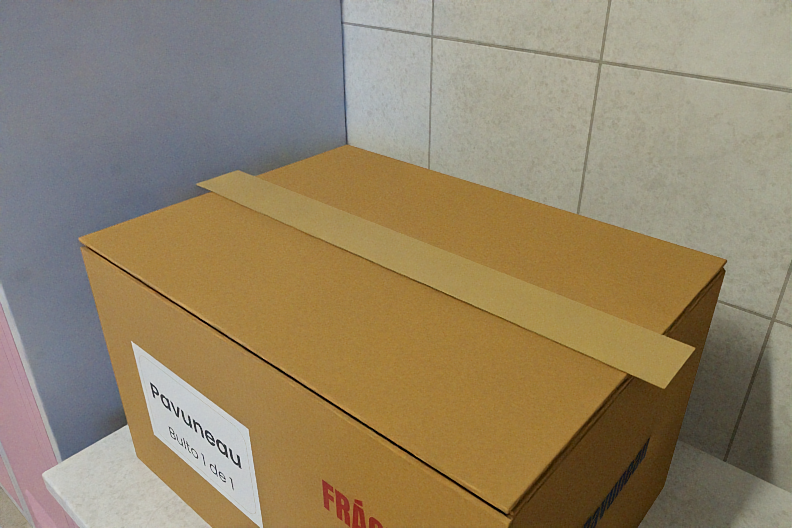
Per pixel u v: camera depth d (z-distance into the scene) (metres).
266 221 0.533
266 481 0.440
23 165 0.567
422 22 0.717
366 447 0.338
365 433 0.334
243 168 0.751
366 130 0.838
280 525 0.452
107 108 0.607
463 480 0.294
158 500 0.579
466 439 0.317
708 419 0.664
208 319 0.408
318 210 0.548
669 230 0.617
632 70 0.584
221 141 0.716
